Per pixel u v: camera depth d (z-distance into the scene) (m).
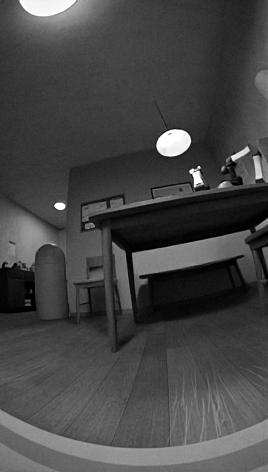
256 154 0.994
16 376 0.328
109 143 2.407
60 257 2.090
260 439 0.063
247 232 1.936
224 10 0.499
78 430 0.153
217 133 2.078
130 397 0.289
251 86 1.007
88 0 0.437
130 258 1.434
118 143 2.439
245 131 1.435
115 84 1.503
